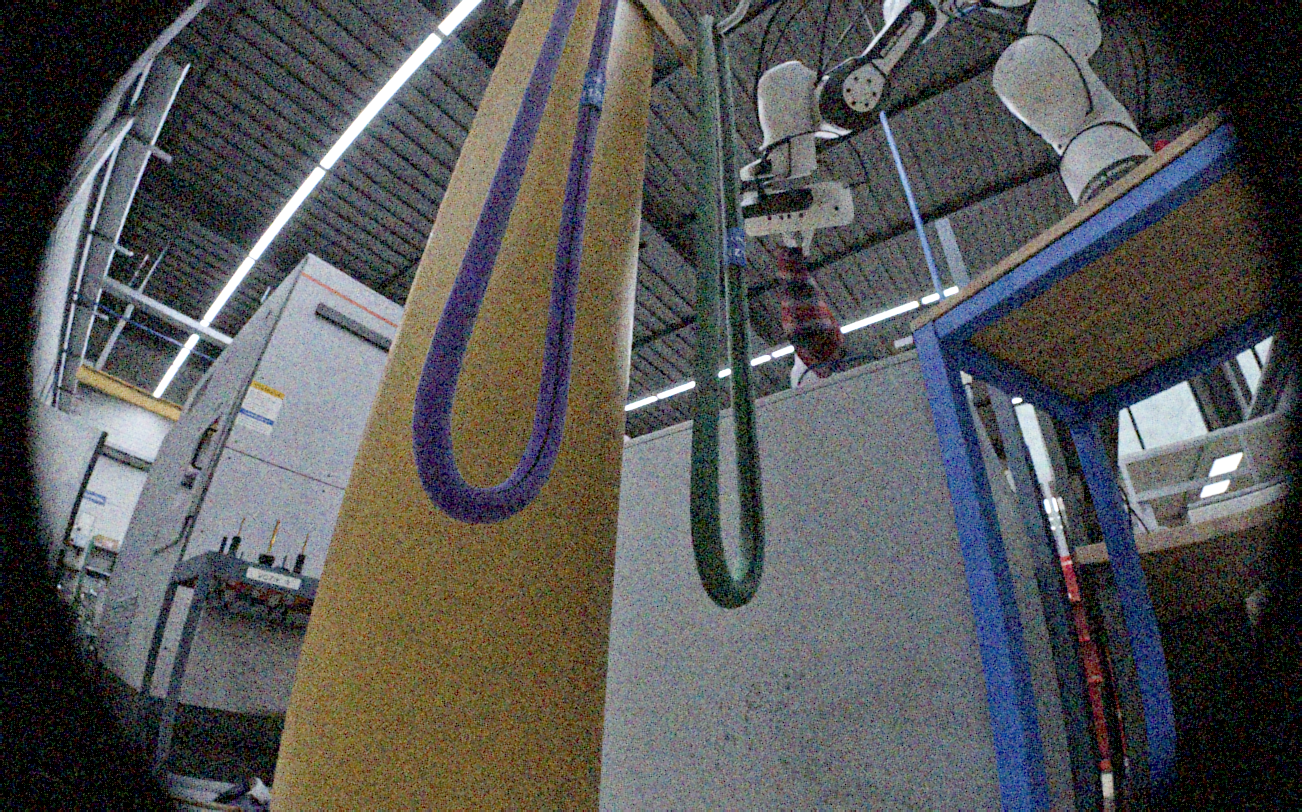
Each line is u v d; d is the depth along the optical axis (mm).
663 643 753
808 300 924
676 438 901
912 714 534
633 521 882
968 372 661
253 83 4452
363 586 339
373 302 2846
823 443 732
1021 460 1250
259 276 6741
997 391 1351
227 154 5104
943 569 577
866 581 623
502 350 427
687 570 780
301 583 1615
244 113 4687
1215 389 5839
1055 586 1100
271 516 2169
